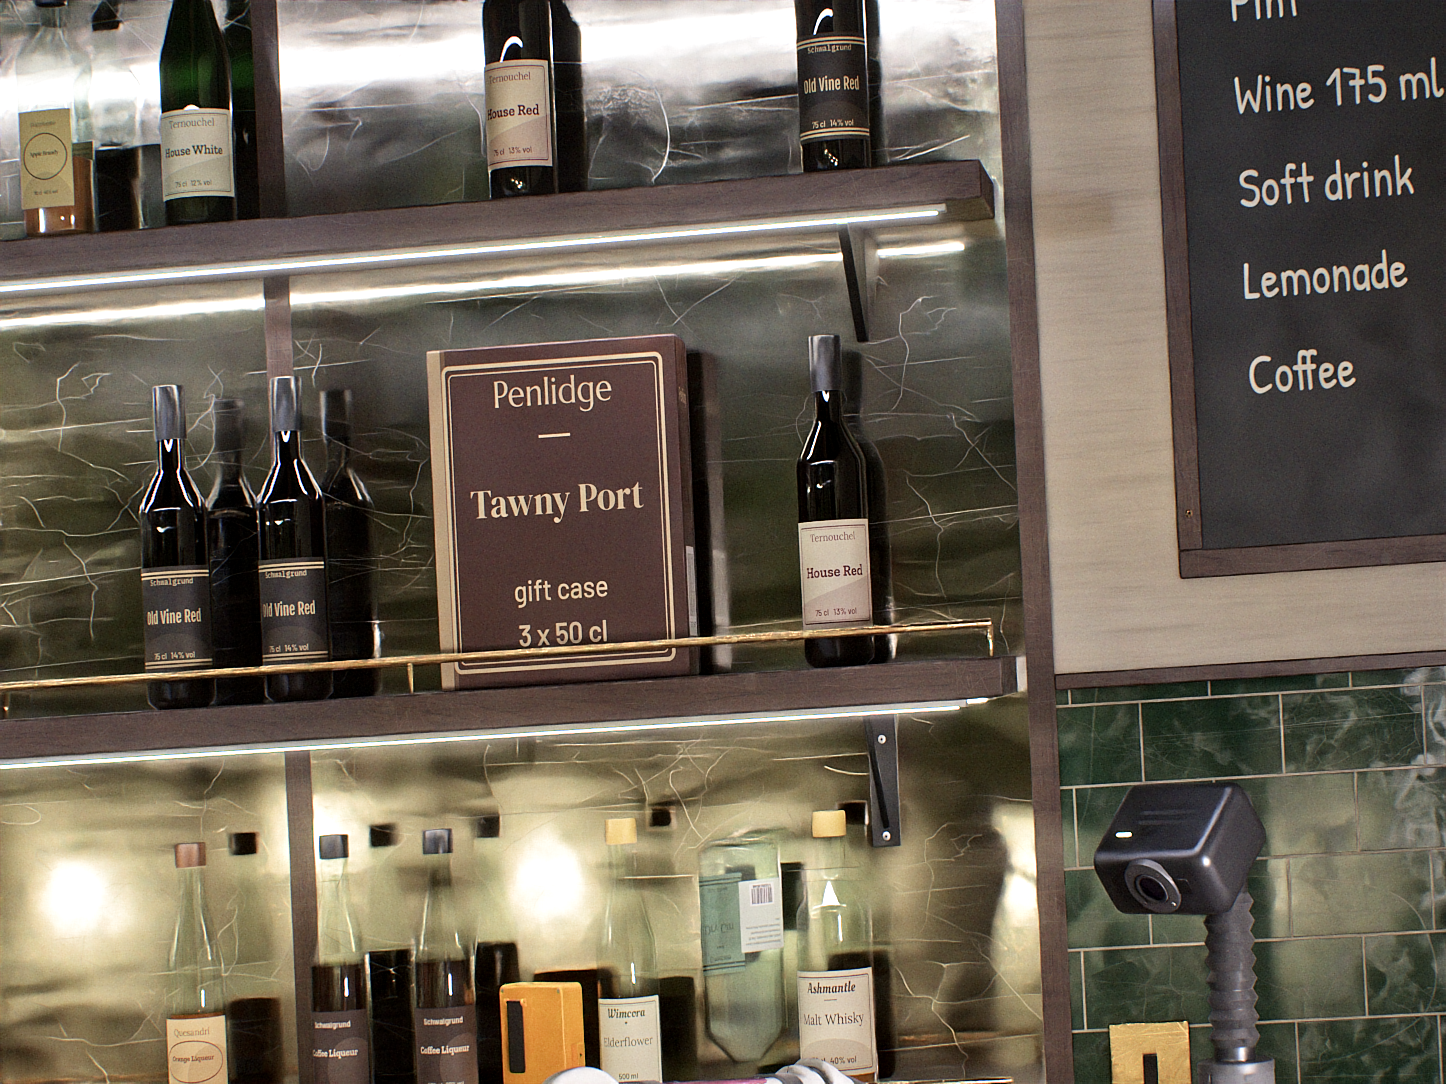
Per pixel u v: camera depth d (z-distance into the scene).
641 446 3.898
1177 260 3.966
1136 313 3.980
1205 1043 3.960
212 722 3.882
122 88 4.143
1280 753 3.951
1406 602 3.935
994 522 3.997
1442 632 3.929
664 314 4.051
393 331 4.095
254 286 4.119
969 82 4.005
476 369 3.915
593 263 4.063
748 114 4.040
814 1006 3.871
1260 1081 2.503
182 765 4.126
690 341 4.047
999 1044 3.990
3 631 4.157
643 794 4.050
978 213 3.941
